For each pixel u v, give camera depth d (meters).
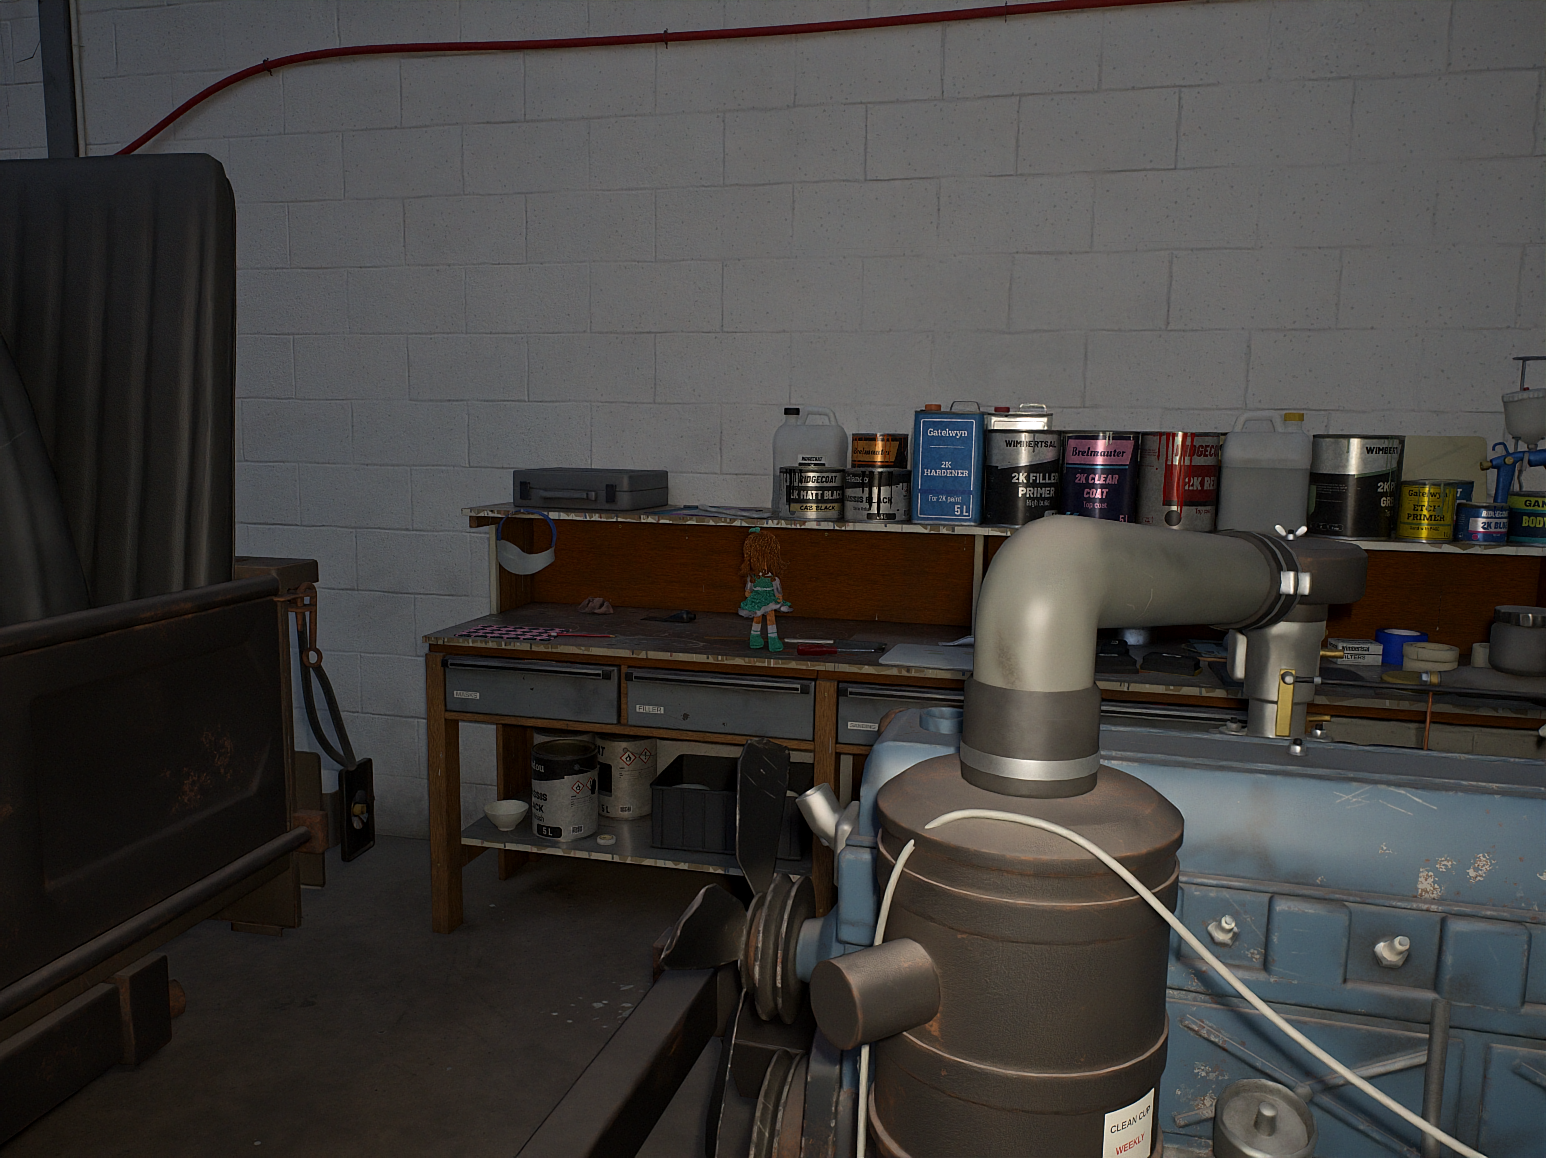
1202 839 0.941
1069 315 3.059
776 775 1.229
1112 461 2.713
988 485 2.836
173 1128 2.220
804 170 3.181
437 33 3.393
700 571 3.388
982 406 3.146
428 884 3.399
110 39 3.665
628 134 3.291
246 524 3.775
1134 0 2.901
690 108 3.238
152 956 1.493
